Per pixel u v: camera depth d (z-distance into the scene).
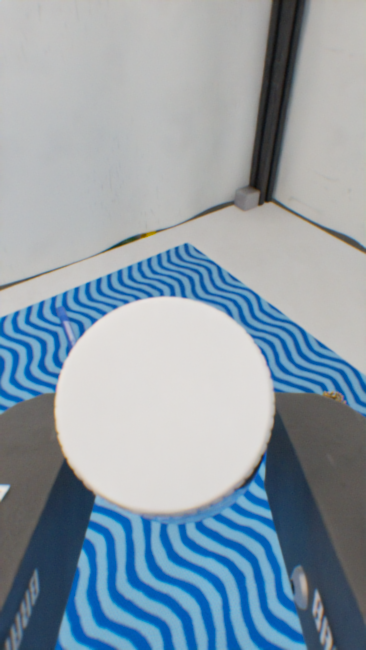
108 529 0.324
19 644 0.053
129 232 0.615
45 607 0.063
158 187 0.594
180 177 0.603
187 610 0.287
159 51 0.489
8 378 0.426
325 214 0.646
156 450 0.057
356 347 0.471
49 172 0.484
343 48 0.524
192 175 0.618
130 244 0.607
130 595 0.293
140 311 0.064
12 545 0.055
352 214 0.618
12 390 0.415
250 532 0.325
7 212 0.484
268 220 0.666
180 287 0.538
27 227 0.507
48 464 0.071
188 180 0.617
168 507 0.055
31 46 0.406
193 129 0.574
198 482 0.056
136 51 0.476
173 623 0.282
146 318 0.064
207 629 0.280
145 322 0.063
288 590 0.297
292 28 0.545
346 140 0.570
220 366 0.061
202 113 0.571
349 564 0.053
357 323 0.499
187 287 0.538
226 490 0.056
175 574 0.303
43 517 0.062
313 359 0.455
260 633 0.279
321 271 0.572
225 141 0.634
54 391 0.416
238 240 0.622
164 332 0.063
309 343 0.472
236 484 0.056
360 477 0.069
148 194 0.594
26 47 0.404
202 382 0.060
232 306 0.514
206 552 0.314
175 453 0.057
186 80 0.526
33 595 0.057
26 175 0.473
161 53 0.491
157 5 0.460
